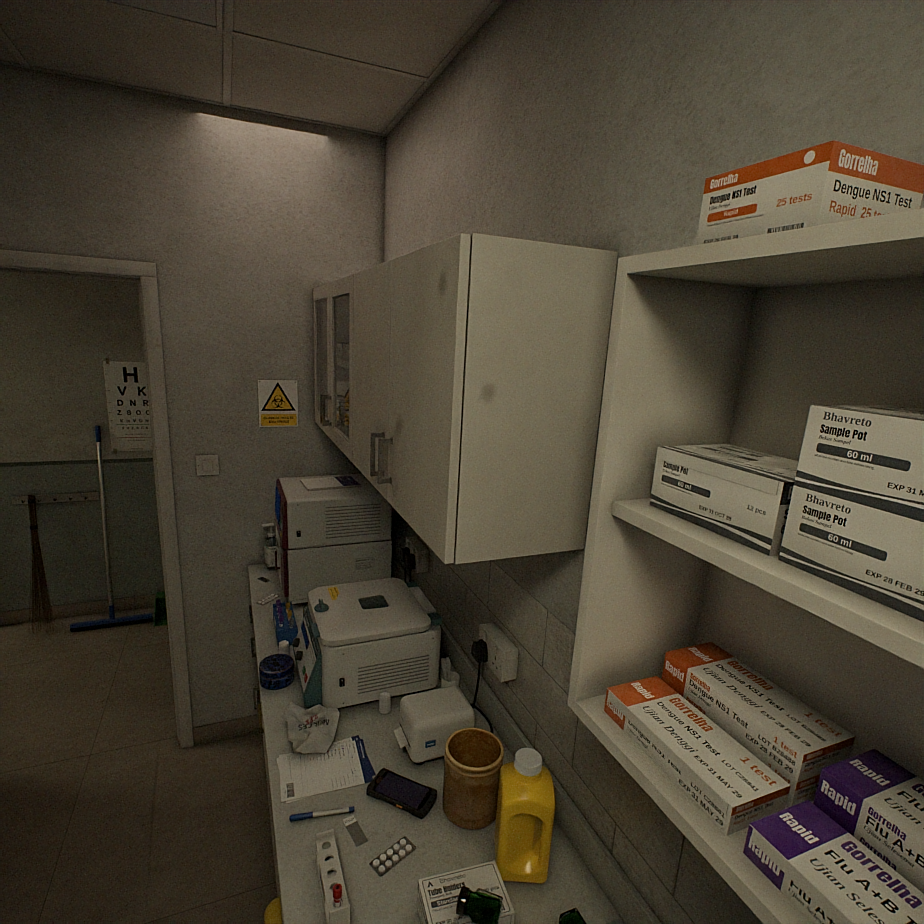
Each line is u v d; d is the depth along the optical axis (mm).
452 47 1527
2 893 1872
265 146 2099
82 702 2815
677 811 593
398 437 1223
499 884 1003
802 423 658
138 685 2968
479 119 1448
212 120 2016
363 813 1224
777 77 680
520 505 1019
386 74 1708
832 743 603
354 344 1594
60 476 3394
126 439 3481
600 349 1002
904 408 509
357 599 1688
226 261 2144
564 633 1188
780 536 539
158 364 2129
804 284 645
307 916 1004
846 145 458
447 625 1855
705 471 606
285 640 1791
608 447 678
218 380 2236
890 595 441
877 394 581
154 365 2125
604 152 989
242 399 2289
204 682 2524
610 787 1063
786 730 620
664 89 851
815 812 556
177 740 2594
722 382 723
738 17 726
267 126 2086
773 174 502
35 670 3048
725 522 586
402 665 1580
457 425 932
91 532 3535
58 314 3192
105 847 2053
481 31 1413
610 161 975
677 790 620
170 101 1956
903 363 557
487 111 1403
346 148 2207
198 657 2484
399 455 1223
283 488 2144
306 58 1633
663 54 849
